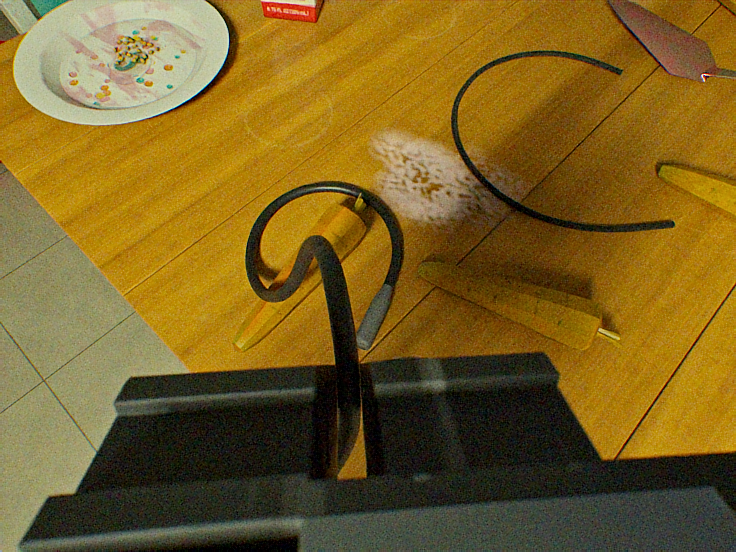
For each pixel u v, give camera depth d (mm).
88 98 410
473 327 318
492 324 319
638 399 297
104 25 454
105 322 1117
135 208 360
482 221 358
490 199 367
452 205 364
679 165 366
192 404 61
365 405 107
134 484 52
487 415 60
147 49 440
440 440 56
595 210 363
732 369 307
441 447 56
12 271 1177
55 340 1096
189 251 343
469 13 471
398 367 65
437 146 392
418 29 460
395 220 357
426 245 348
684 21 467
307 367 65
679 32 447
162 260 340
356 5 476
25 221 1244
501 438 57
